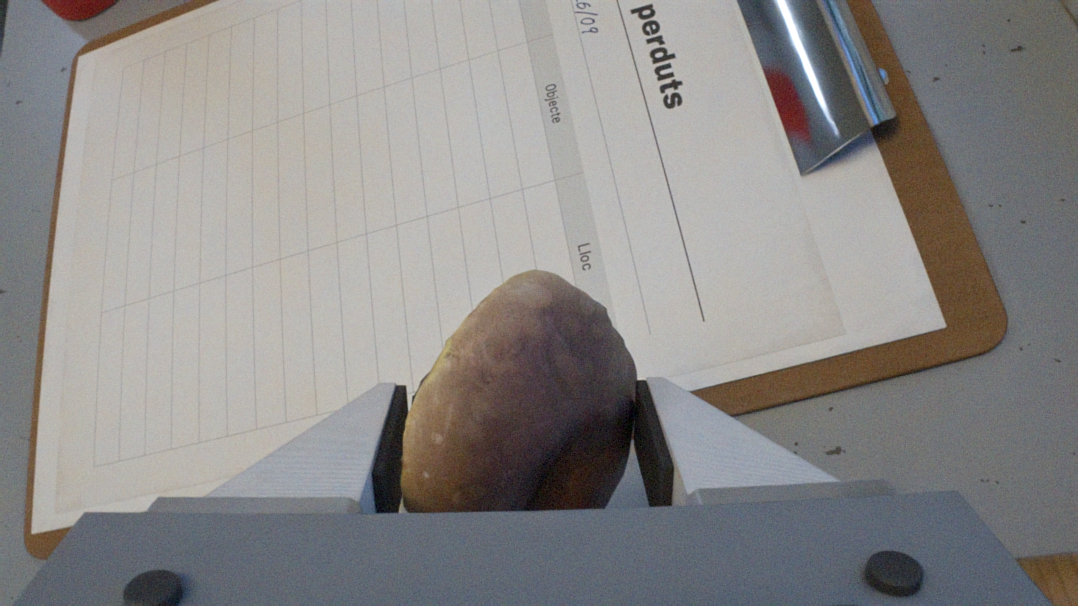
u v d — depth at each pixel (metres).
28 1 0.387
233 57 0.323
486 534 0.095
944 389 0.215
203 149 0.308
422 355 0.252
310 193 0.286
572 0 0.290
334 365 0.259
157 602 0.081
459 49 0.294
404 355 0.254
